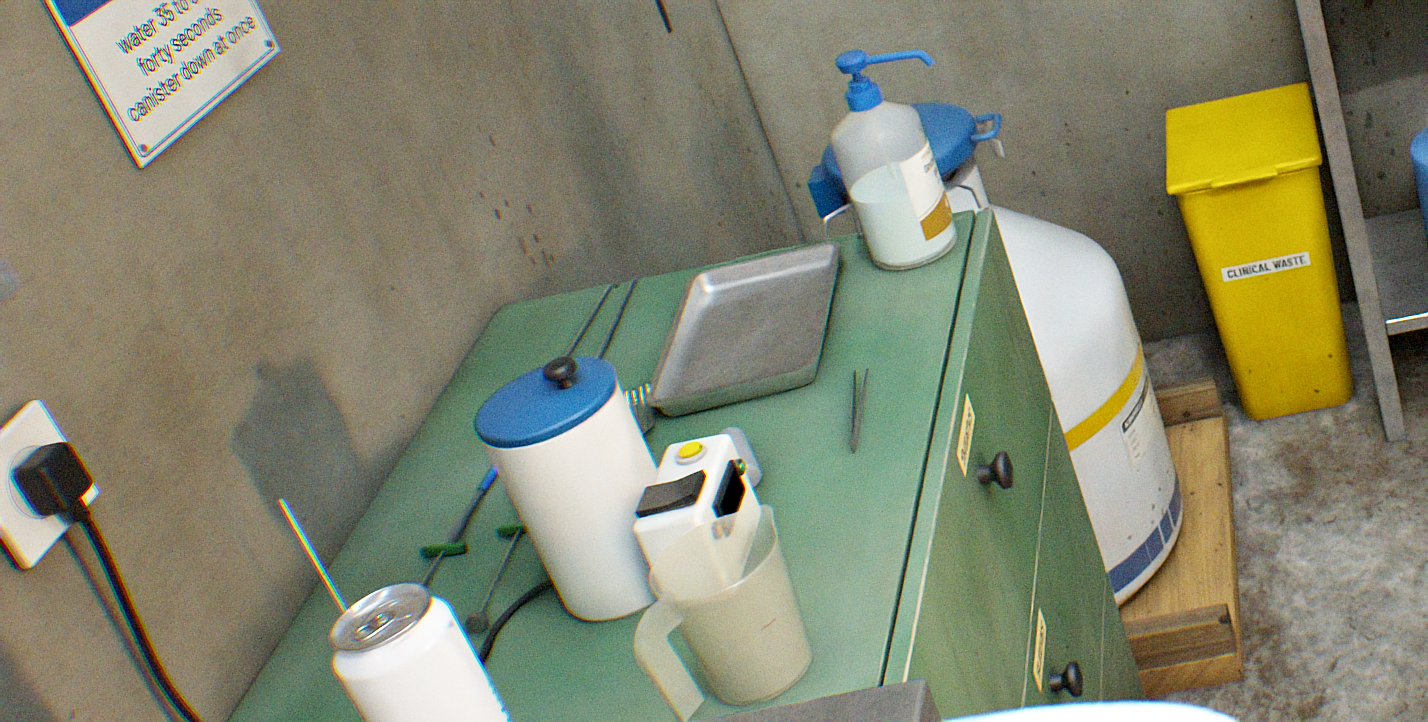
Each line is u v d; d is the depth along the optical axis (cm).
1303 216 262.6
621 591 132.6
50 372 122.5
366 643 96.3
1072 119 289.4
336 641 96.8
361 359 160.5
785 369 161.8
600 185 220.2
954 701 131.8
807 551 136.5
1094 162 293.2
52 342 123.3
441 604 99.3
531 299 195.7
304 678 135.5
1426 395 278.4
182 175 140.9
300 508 147.1
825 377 159.8
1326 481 264.1
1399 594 238.5
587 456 127.9
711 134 263.5
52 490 115.9
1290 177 259.2
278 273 150.7
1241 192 260.1
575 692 127.1
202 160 143.7
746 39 280.8
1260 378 277.1
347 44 169.0
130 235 133.4
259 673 137.4
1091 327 224.8
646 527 129.4
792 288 176.1
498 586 141.1
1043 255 229.0
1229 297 269.2
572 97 217.3
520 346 178.2
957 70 284.6
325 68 164.4
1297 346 274.3
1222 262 266.0
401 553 148.4
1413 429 271.1
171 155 140.0
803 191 293.7
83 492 118.3
